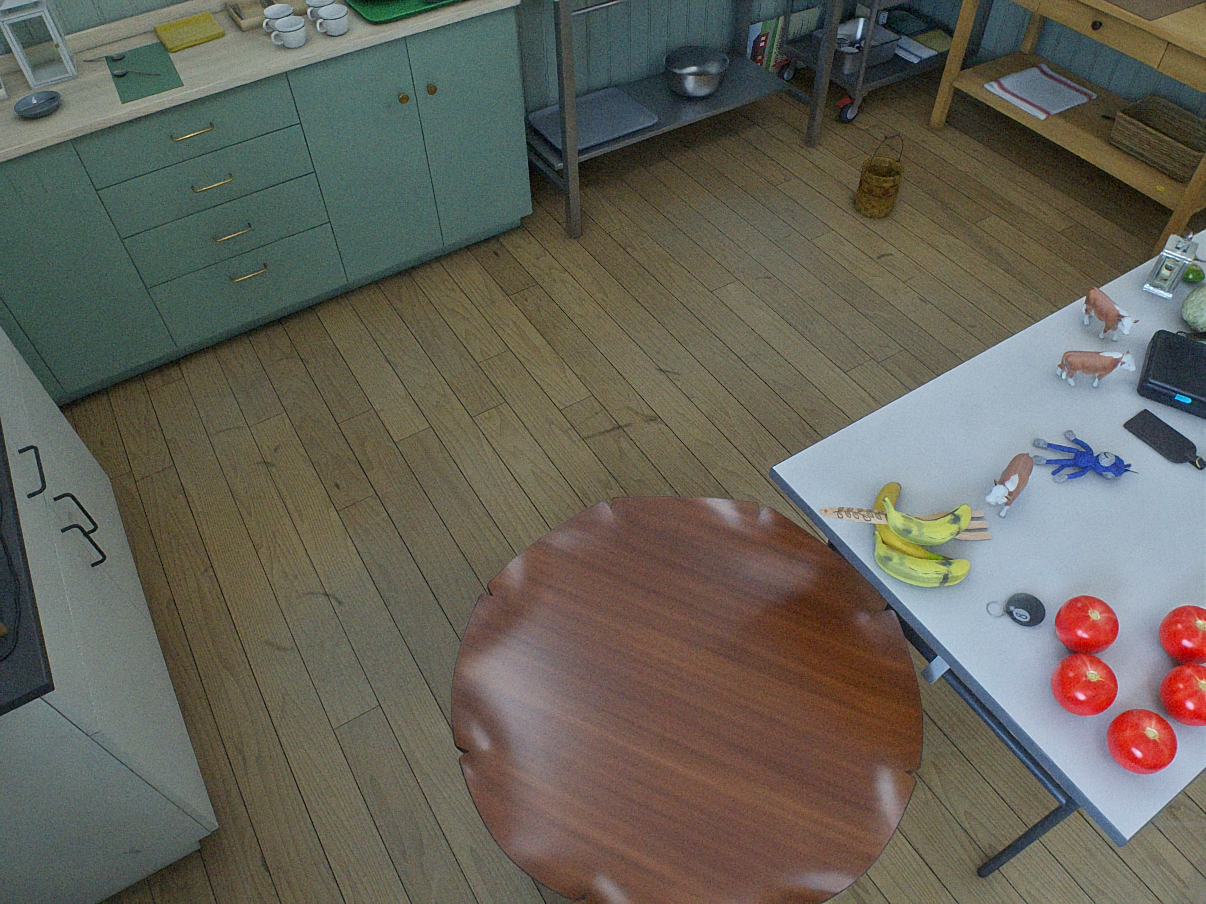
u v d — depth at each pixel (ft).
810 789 4.501
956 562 4.299
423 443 8.237
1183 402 4.997
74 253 7.540
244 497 7.869
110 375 8.535
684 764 4.608
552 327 9.245
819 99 10.904
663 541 5.535
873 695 4.827
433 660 6.784
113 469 8.122
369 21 7.872
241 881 5.734
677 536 5.557
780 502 7.691
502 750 4.672
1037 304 9.327
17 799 4.372
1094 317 5.608
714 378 8.700
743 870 4.249
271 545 7.521
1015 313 9.238
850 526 4.587
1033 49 11.639
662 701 4.842
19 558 4.336
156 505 7.832
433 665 6.756
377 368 8.911
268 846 5.884
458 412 8.484
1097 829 5.800
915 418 5.068
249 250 8.479
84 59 7.625
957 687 4.972
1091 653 3.956
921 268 9.756
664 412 8.419
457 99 8.610
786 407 8.424
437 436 8.298
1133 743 3.553
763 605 5.219
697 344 9.023
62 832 4.778
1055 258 9.840
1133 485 4.710
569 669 4.982
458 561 7.374
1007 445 4.919
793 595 5.257
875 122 11.839
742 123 11.870
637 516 5.631
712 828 4.388
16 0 6.826
